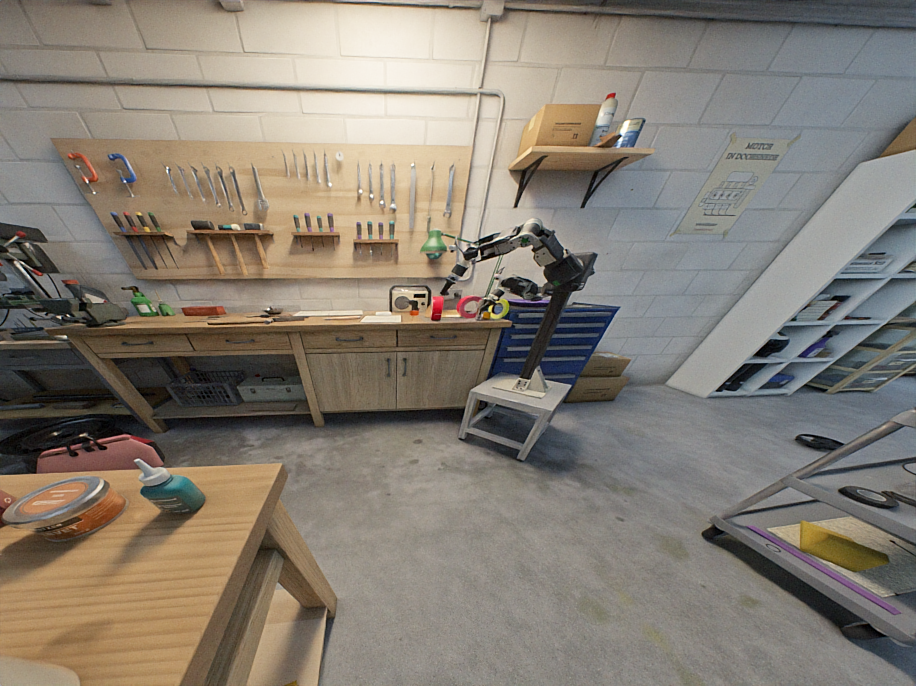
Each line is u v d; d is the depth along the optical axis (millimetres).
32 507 247
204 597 213
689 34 1115
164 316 1612
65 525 250
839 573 764
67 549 252
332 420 1884
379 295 1767
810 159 1421
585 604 803
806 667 669
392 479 1317
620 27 1091
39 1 973
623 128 1195
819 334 1820
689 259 1732
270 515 320
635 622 760
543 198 1465
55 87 1107
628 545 980
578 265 867
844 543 759
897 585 730
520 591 838
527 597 822
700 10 1075
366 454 1510
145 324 1302
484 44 1092
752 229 1634
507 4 1026
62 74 1086
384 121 1230
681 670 666
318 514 1122
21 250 1317
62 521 246
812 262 1611
